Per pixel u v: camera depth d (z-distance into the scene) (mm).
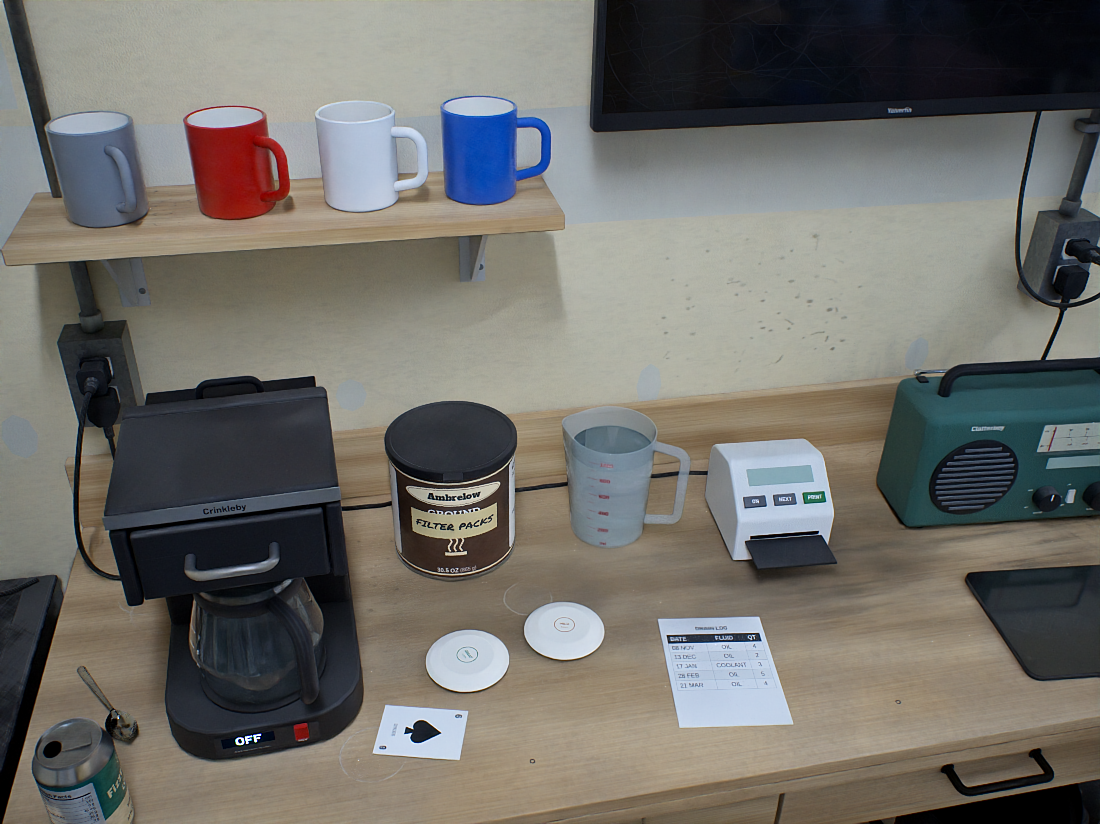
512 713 1075
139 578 891
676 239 1312
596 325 1355
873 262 1393
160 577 883
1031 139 1269
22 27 1012
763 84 1132
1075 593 1236
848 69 1143
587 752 1034
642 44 1080
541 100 1181
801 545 1257
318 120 1042
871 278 1406
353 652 1082
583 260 1301
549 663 1136
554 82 1173
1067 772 1202
